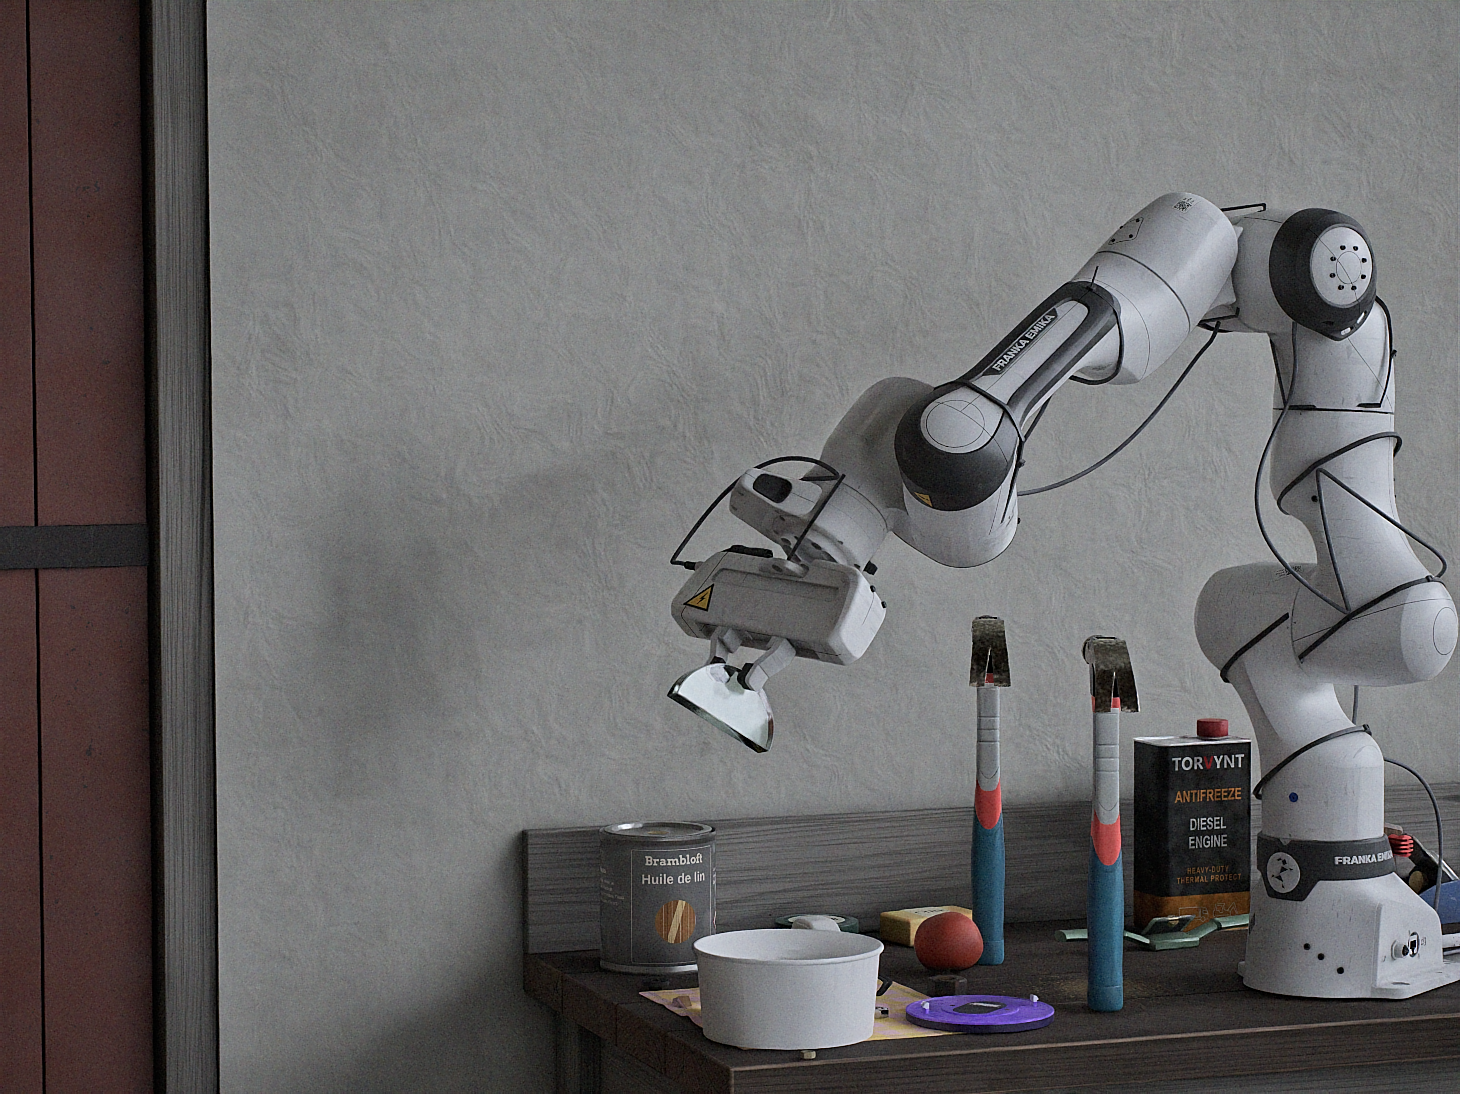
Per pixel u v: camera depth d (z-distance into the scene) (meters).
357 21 3.460
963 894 3.703
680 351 3.588
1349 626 3.262
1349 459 3.286
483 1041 3.561
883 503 3.113
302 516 3.470
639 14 3.554
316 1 3.446
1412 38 3.841
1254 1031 3.168
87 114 3.418
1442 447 3.882
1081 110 3.718
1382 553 3.272
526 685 3.555
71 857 3.453
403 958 3.529
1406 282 3.855
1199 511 3.789
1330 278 3.196
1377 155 3.835
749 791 3.639
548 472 3.550
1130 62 3.733
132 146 3.433
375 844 3.513
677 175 3.576
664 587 3.597
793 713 3.650
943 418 3.024
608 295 3.560
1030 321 3.101
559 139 3.534
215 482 3.440
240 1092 3.483
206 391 3.440
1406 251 3.853
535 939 3.552
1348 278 3.203
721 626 3.101
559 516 3.556
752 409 3.617
